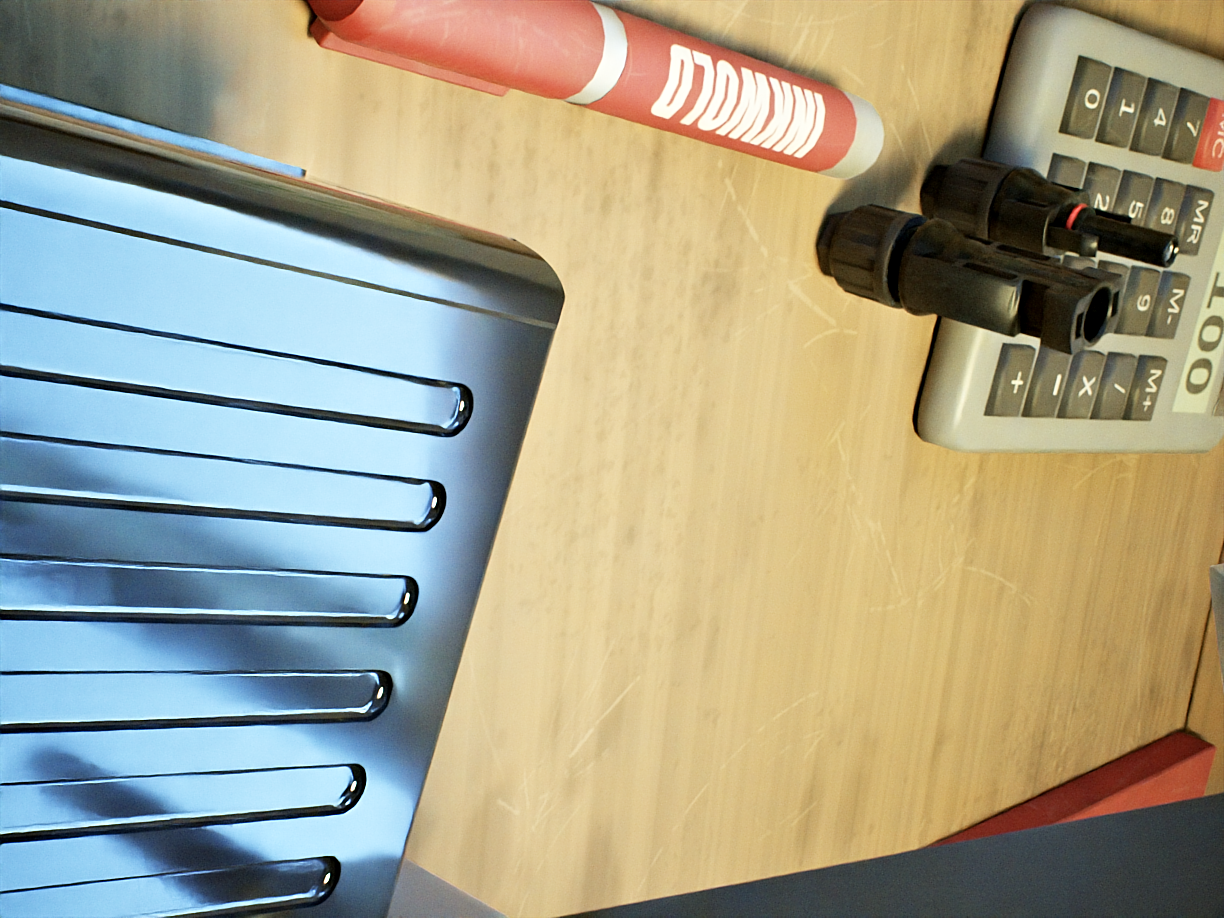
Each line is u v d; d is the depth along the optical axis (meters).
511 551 0.362
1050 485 0.532
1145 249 0.408
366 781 0.241
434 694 0.246
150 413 0.198
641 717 0.411
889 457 0.459
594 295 0.358
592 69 0.315
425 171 0.316
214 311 0.201
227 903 0.230
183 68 0.274
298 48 0.289
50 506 0.192
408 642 0.239
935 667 0.510
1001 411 0.462
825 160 0.377
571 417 0.364
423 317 0.225
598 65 0.315
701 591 0.415
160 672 0.212
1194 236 0.508
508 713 0.375
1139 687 0.627
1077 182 0.456
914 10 0.412
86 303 0.189
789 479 0.428
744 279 0.393
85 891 0.213
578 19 0.310
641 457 0.384
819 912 0.075
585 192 0.348
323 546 0.223
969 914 0.073
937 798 0.535
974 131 0.446
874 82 0.408
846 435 0.441
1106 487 0.561
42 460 0.192
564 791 0.397
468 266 0.230
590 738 0.399
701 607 0.416
